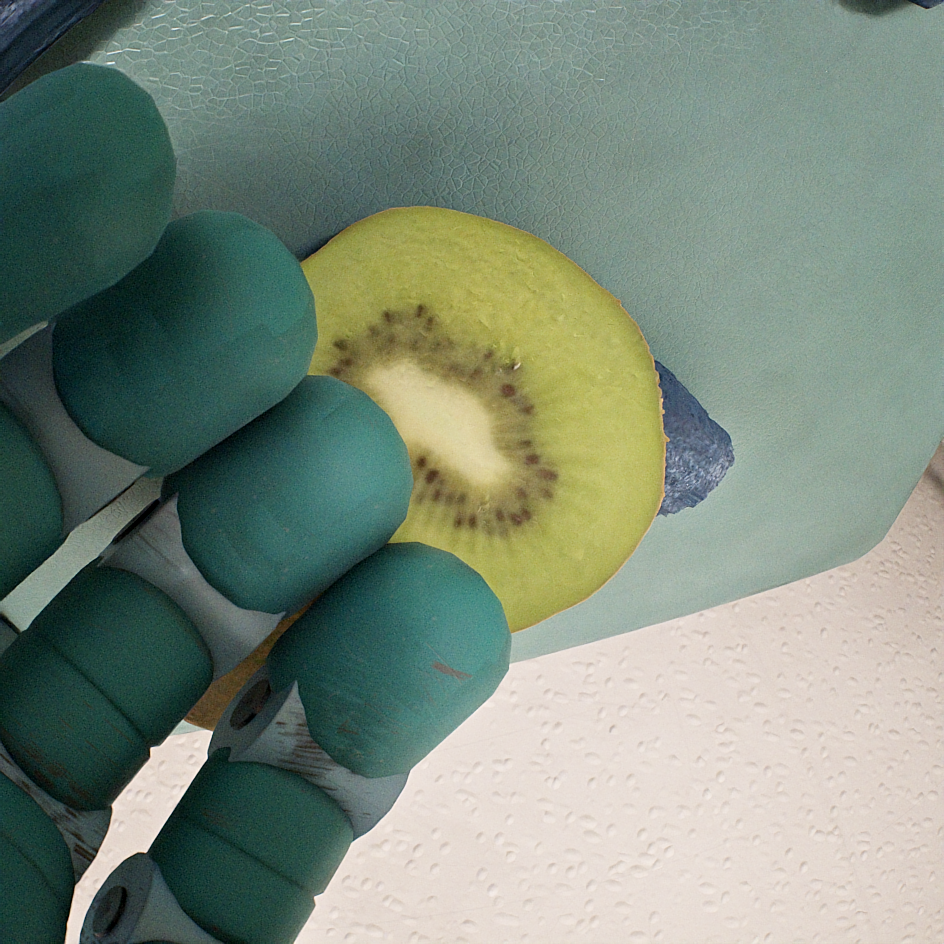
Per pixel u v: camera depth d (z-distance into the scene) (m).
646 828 0.241
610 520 0.091
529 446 0.092
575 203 0.111
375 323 0.094
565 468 0.091
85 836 0.057
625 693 0.277
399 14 0.081
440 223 0.092
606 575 0.092
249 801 0.066
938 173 0.120
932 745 0.250
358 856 0.236
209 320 0.057
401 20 0.082
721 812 0.243
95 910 0.061
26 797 0.051
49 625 0.063
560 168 0.105
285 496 0.070
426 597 0.073
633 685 0.279
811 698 0.271
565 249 0.117
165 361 0.057
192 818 0.065
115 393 0.057
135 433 0.059
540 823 0.244
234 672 0.098
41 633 0.063
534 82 0.093
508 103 0.095
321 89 0.087
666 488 0.144
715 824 0.240
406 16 0.081
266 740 0.069
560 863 0.234
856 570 0.311
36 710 0.057
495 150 0.101
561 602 0.093
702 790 0.249
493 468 0.093
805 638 0.289
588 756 0.260
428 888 0.228
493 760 0.260
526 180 0.106
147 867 0.061
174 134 0.085
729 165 0.111
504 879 0.230
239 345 0.059
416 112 0.093
